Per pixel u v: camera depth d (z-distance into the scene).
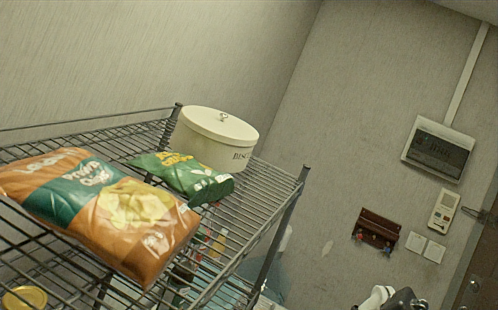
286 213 0.950
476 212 1.947
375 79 2.096
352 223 2.036
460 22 2.059
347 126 2.093
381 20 2.125
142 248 0.423
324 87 2.135
